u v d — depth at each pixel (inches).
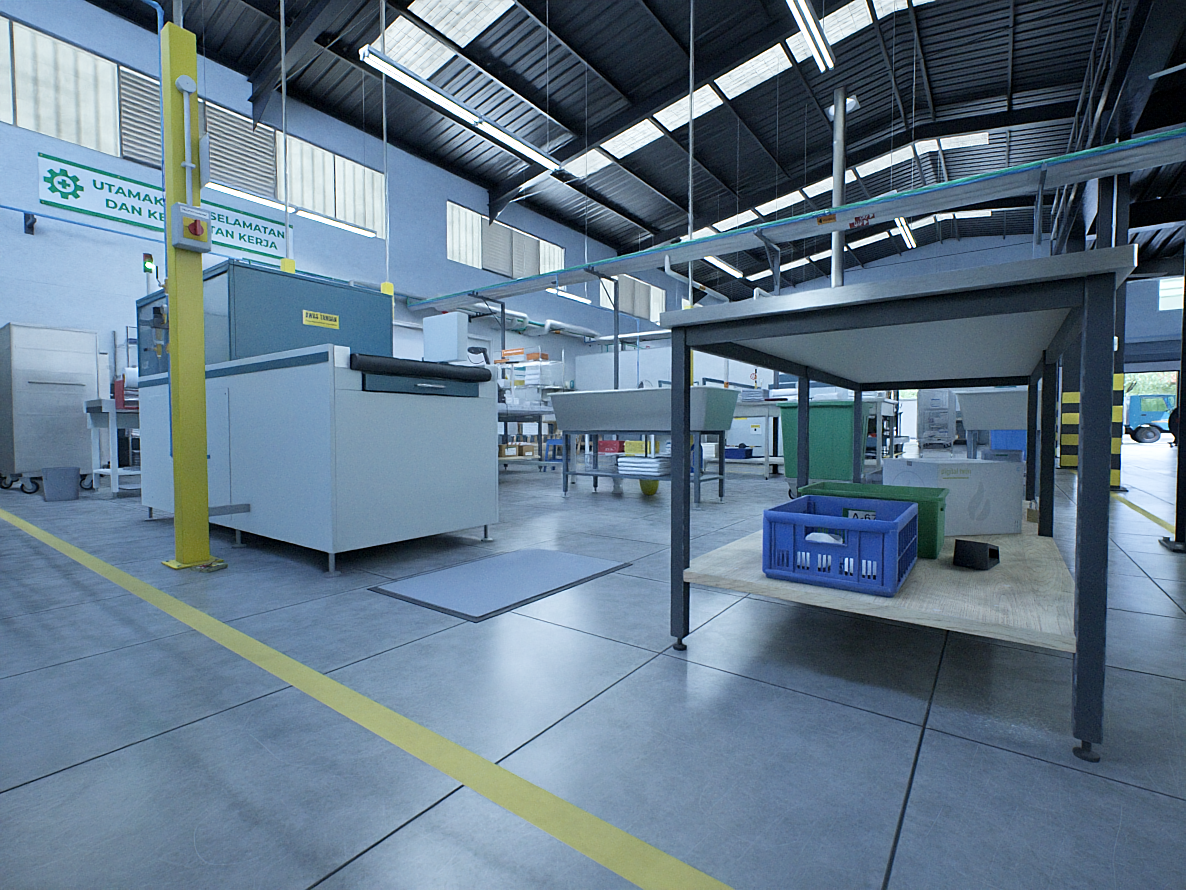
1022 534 76.23
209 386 112.69
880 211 231.86
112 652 57.74
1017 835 31.71
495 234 508.68
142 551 105.18
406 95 365.25
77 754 39.73
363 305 127.72
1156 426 811.48
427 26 319.03
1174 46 172.34
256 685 50.22
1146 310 655.78
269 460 97.45
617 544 110.73
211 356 152.31
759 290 345.85
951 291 42.55
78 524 135.12
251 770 37.77
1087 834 31.80
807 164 525.88
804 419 93.19
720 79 394.30
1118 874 28.98
